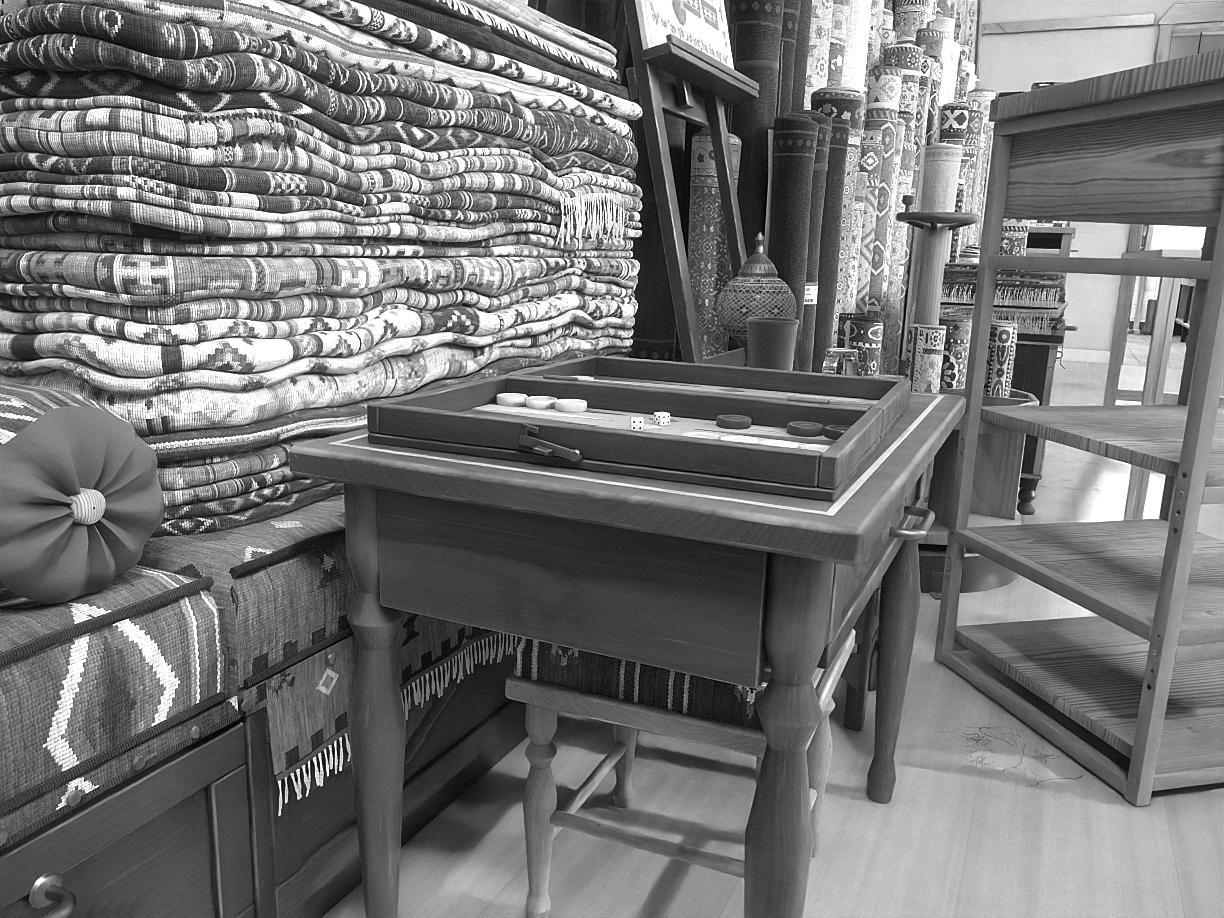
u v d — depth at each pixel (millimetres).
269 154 909
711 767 1401
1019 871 1186
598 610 747
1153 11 6633
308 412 1008
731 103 2474
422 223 1132
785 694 697
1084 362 7205
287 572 886
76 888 721
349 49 998
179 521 898
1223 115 1198
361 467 780
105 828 730
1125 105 1318
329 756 975
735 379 1170
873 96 3239
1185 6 6536
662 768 1394
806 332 2510
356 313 1059
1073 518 2823
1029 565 1537
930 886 1152
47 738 680
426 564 810
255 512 947
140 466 753
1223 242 1174
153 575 792
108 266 827
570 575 752
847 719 1523
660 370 1205
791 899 726
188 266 849
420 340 1155
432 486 754
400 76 1070
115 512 738
